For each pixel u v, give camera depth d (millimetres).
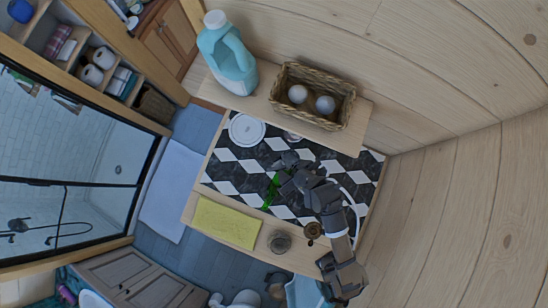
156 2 1152
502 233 239
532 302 109
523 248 178
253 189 909
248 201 901
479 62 247
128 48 997
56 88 690
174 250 1704
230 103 566
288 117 556
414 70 366
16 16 350
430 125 520
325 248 858
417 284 411
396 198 729
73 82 739
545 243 136
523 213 206
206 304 1605
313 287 883
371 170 911
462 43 240
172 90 1620
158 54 1487
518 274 164
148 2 1135
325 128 523
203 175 924
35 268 613
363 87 520
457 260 326
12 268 461
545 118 194
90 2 620
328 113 510
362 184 901
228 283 1645
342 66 475
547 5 83
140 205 1752
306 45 456
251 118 954
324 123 468
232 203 903
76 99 839
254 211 895
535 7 101
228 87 541
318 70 537
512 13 136
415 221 555
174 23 1485
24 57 434
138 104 1780
